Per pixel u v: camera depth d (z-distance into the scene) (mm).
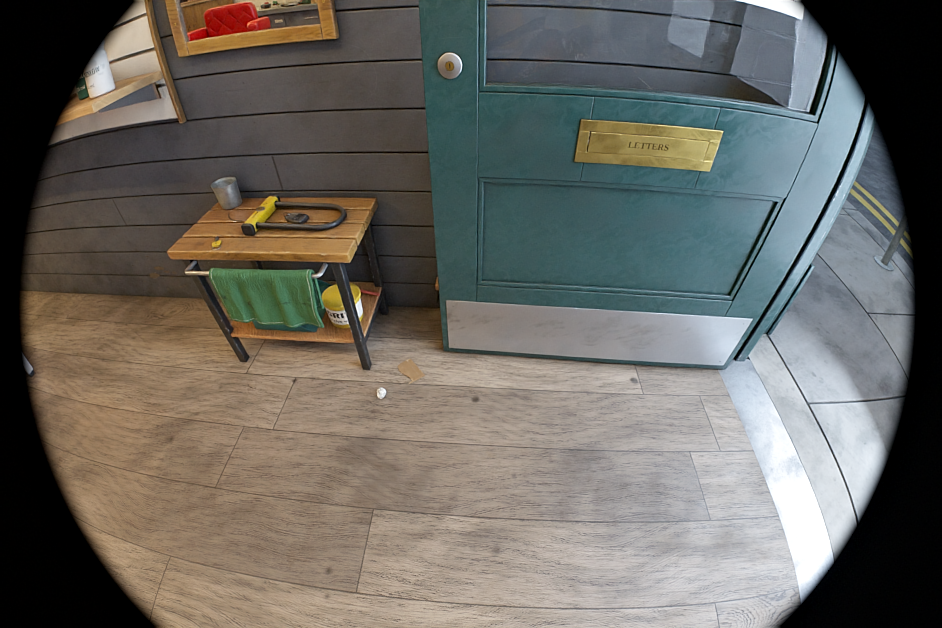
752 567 788
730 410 1112
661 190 853
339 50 903
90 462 974
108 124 1014
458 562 838
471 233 977
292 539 868
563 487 964
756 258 933
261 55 912
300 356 1294
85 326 1402
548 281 1069
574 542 864
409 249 1291
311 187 1161
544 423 1101
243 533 872
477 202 925
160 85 939
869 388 1133
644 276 1024
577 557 839
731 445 1028
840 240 1828
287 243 975
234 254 958
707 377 1207
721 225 898
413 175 1117
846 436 1012
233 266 1393
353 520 906
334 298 1158
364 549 857
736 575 780
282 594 777
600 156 812
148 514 885
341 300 1151
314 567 824
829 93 651
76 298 1537
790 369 1216
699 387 1180
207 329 1391
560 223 946
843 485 900
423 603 775
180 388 1190
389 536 880
